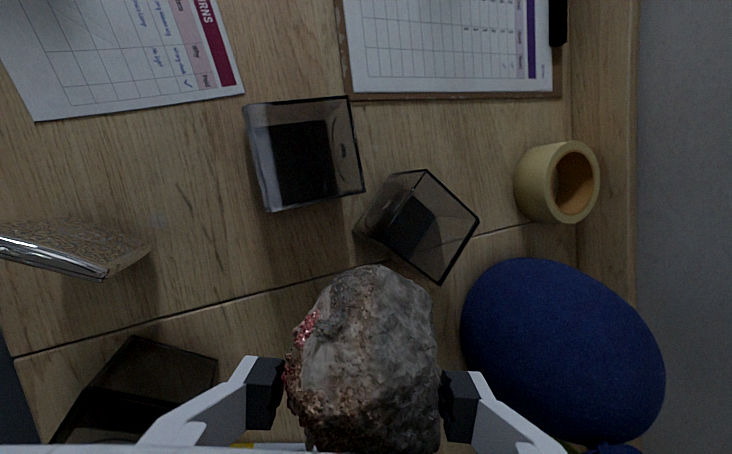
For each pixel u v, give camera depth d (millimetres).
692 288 372
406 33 328
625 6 361
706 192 345
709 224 348
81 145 243
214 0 264
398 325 105
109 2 240
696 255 363
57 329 249
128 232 259
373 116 328
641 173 394
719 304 355
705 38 326
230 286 293
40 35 228
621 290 422
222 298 291
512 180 409
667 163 369
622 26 366
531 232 432
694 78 337
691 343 385
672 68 351
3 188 230
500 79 380
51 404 254
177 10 255
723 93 321
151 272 268
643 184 394
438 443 115
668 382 416
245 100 281
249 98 282
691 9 331
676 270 382
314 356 95
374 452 100
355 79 313
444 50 347
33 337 245
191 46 261
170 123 262
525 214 417
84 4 235
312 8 294
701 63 331
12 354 242
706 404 386
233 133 280
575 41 414
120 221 256
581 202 404
